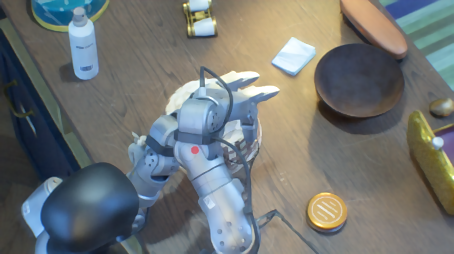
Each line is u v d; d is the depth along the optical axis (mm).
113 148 2115
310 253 1998
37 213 1788
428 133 1990
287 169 2097
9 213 3058
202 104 1648
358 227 2030
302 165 2103
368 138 2141
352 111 2174
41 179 2991
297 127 2152
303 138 2138
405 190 2076
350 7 2263
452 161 2111
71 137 2500
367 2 2272
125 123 2148
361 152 2122
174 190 2066
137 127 2144
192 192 2065
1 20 2687
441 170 1955
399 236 2021
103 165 1620
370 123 2161
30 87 2589
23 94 2718
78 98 2179
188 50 2252
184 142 1653
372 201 2062
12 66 2645
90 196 1567
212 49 2255
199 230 2020
